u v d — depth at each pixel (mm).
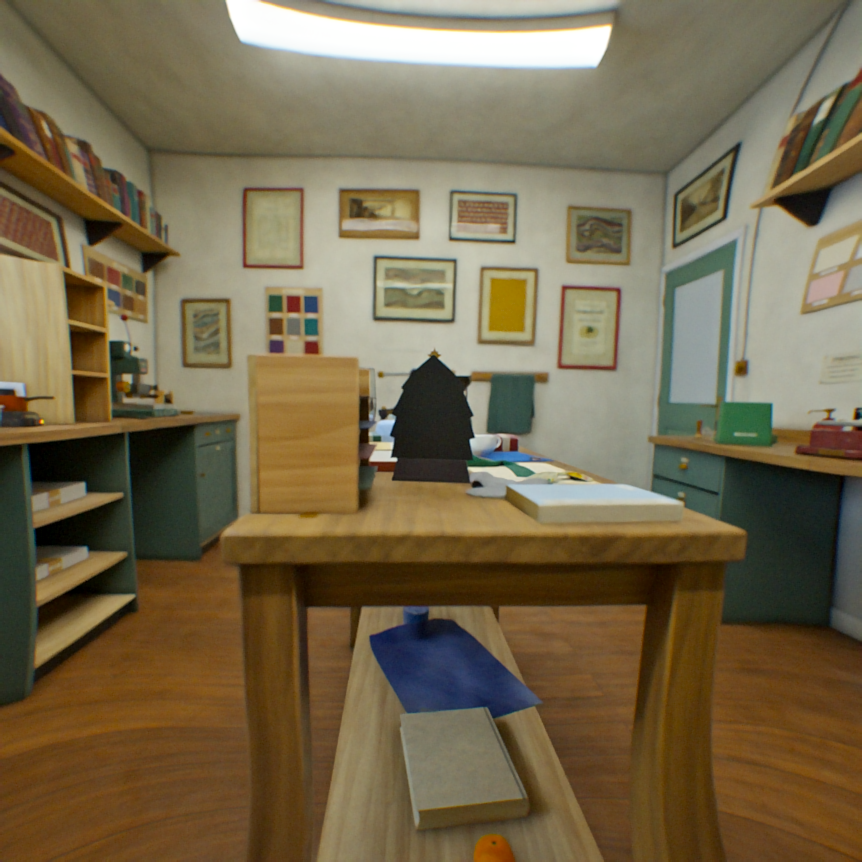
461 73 2468
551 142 3110
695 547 563
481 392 3607
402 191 3402
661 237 3539
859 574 2076
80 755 1329
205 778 1216
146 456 2814
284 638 562
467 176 3426
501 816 867
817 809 1272
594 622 2166
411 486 833
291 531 541
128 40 2511
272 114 2842
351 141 3151
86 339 2039
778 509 2100
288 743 577
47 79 2631
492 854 754
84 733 1400
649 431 3703
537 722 1145
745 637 2011
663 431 3578
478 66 2420
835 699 1676
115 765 1280
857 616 2102
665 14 2275
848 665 1891
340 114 2836
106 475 2079
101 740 1366
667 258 3499
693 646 589
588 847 829
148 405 2448
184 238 3379
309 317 3473
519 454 1365
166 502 2851
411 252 3468
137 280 3147
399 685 1294
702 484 2222
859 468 1451
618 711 1516
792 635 2054
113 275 2872
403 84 2556
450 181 3424
